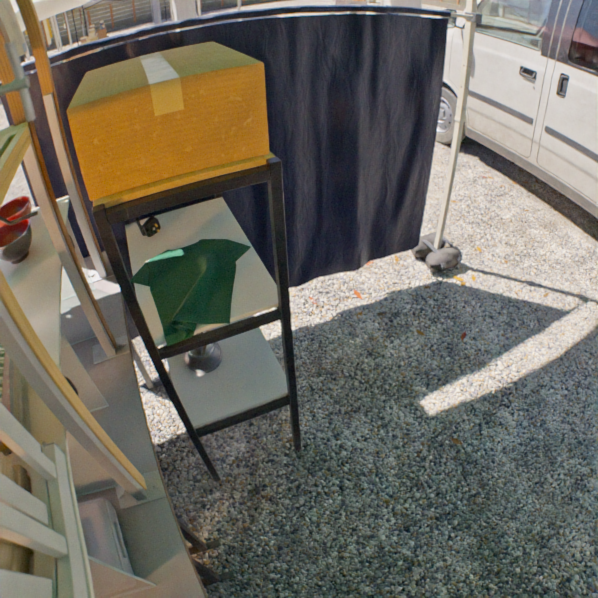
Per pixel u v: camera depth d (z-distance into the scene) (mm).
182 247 1095
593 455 1271
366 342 1783
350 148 1474
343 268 1859
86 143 552
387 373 1667
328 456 1396
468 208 2634
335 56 1224
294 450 1400
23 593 252
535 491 1204
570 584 942
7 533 245
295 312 1937
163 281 988
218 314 902
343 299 1999
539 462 1307
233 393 1167
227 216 1209
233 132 658
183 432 1447
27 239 724
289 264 1689
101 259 1098
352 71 1278
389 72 1341
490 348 1729
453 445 1393
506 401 1516
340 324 1852
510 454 1333
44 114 916
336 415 1512
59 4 737
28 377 378
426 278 2087
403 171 1664
